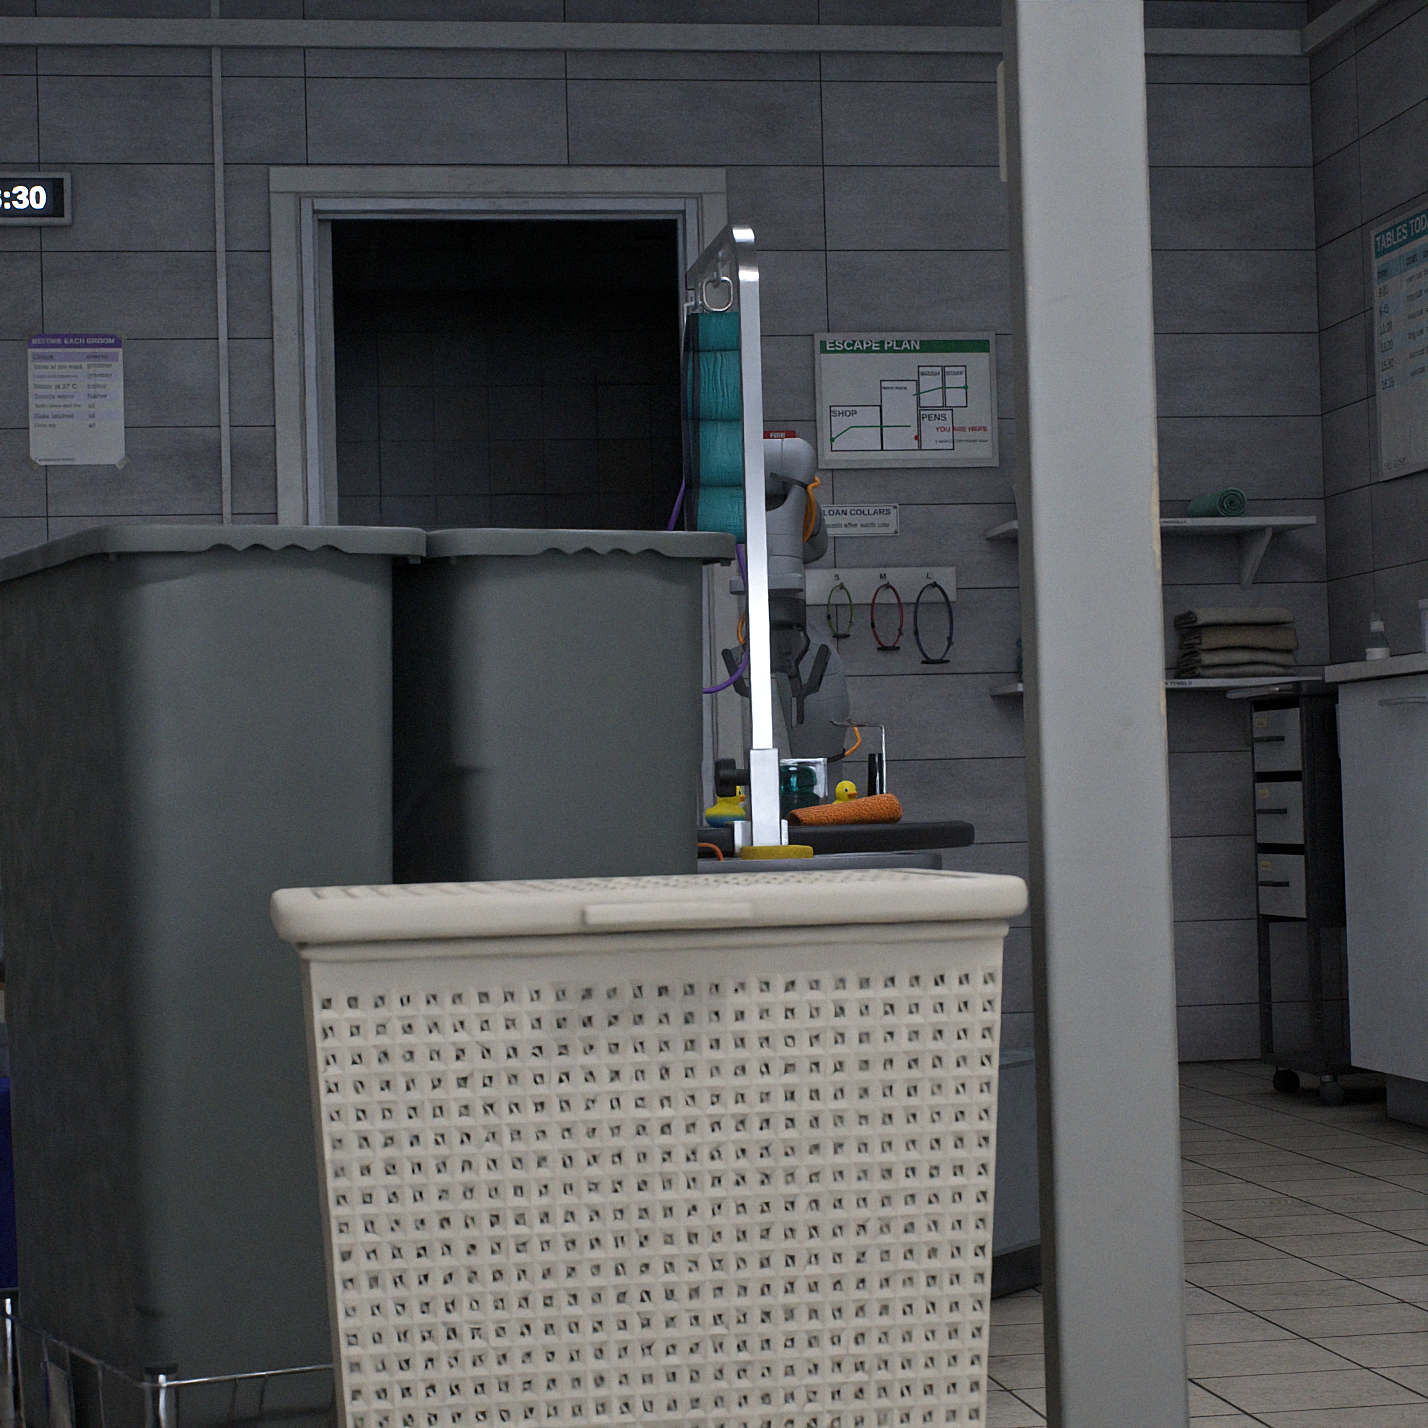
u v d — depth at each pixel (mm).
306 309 7233
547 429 11638
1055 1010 2136
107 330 7160
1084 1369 2131
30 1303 2760
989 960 1912
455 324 11598
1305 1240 4519
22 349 7129
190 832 2465
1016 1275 4109
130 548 2427
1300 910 6444
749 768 3360
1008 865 7447
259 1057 2486
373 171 7254
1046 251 2152
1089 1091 2138
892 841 3472
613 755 2628
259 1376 2451
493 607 2587
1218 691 7541
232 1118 2476
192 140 7204
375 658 2541
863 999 1900
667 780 2655
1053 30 2158
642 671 2643
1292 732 6466
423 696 2644
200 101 7209
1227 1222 4730
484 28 7284
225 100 7218
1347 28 7343
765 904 1872
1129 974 2145
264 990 2488
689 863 2669
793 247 7414
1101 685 2149
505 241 10623
